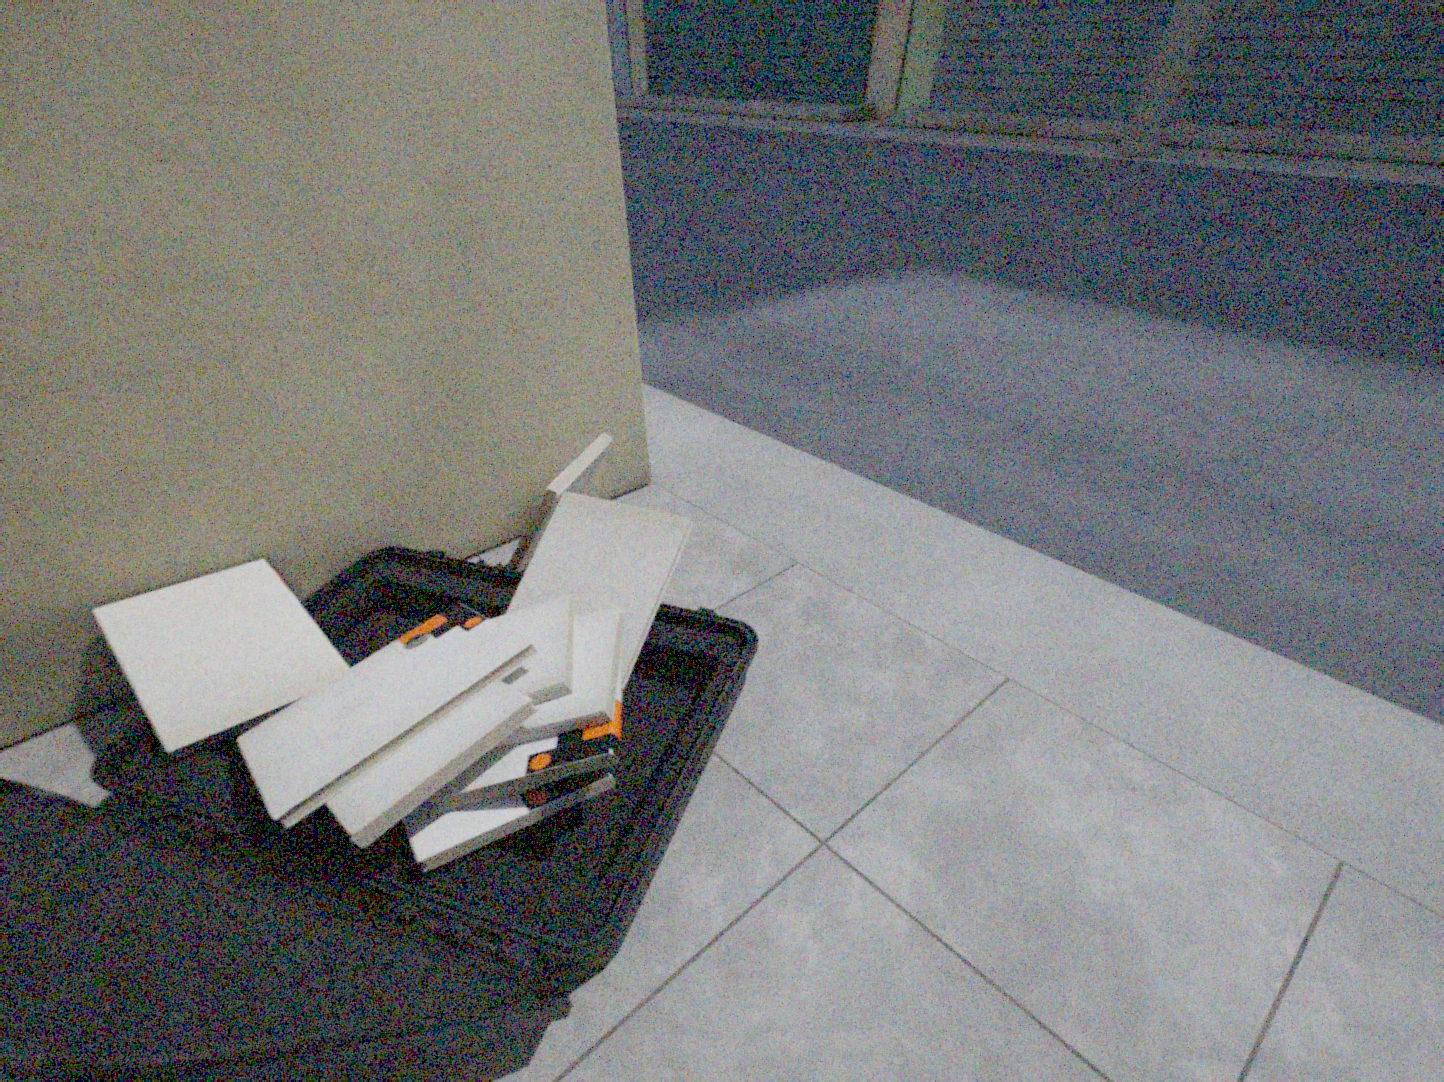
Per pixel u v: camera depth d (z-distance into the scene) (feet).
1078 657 2.423
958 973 1.599
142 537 2.029
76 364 1.704
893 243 7.565
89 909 0.813
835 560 2.888
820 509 3.208
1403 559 2.878
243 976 0.755
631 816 1.805
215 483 2.076
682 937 1.666
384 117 1.825
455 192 2.046
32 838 1.135
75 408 1.753
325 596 2.306
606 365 2.791
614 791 1.865
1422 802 1.953
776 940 1.660
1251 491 3.322
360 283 2.019
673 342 5.045
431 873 1.553
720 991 1.570
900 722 2.194
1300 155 13.397
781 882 1.775
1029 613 2.612
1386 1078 1.432
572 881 1.536
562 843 1.744
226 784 1.744
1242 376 4.478
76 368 1.709
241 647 2.026
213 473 2.056
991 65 17.531
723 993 1.567
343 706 1.733
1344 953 1.630
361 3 1.664
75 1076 0.390
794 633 2.530
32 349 1.636
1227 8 14.012
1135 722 2.189
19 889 0.783
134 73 1.488
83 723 2.206
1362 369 4.565
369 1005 0.859
